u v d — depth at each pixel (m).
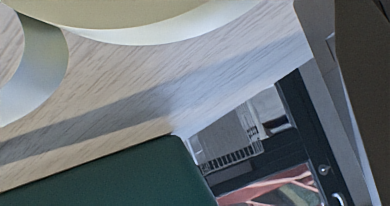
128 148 0.800
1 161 0.604
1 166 0.624
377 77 0.094
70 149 0.676
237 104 0.819
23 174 0.703
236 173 5.226
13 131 0.522
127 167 0.790
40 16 0.133
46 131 0.564
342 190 5.364
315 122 5.407
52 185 0.763
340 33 0.102
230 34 0.503
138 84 0.536
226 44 0.527
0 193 0.752
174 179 0.800
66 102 0.503
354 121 0.095
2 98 0.138
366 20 0.102
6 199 0.747
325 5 0.437
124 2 0.131
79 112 0.547
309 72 5.470
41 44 0.140
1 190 0.740
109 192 0.777
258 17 0.490
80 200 0.767
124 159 0.791
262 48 0.588
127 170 0.789
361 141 0.089
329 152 5.393
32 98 0.147
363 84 0.094
